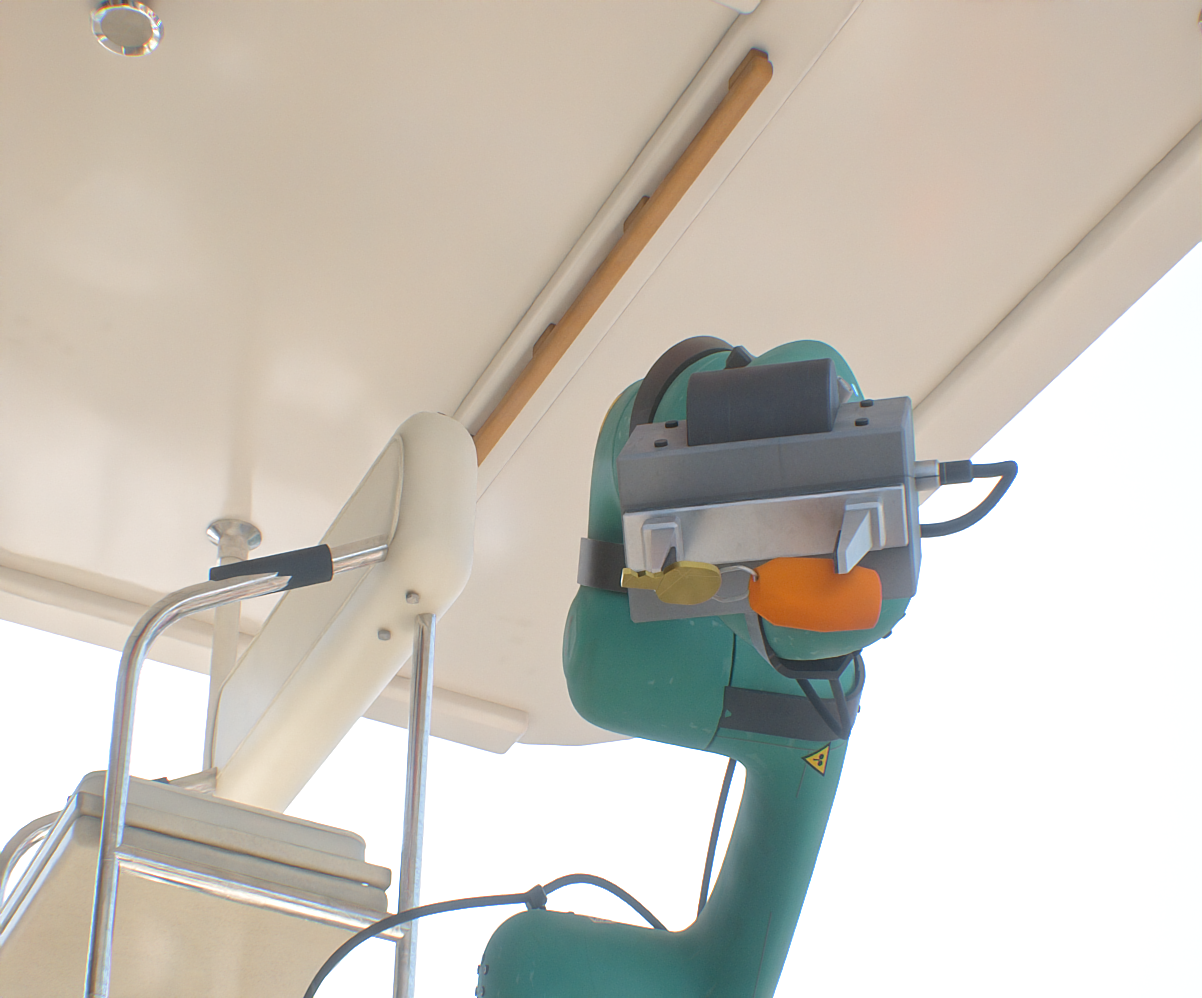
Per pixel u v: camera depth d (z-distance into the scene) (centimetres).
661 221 313.0
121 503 388.5
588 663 144.7
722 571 107.0
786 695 145.9
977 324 339.3
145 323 349.0
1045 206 318.1
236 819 281.7
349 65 303.1
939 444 357.2
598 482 147.0
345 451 373.1
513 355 345.4
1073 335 334.3
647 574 106.4
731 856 155.2
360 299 341.8
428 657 292.1
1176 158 306.4
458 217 326.1
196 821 276.9
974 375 343.5
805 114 306.1
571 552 393.6
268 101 309.3
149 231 331.9
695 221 324.2
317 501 385.1
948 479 115.7
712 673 145.0
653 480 114.0
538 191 320.9
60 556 402.8
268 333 349.5
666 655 144.4
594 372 353.1
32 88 309.5
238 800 339.8
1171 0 286.8
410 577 289.2
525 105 307.4
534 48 298.9
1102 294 326.6
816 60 293.5
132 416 368.4
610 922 157.7
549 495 380.2
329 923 277.5
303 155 317.4
